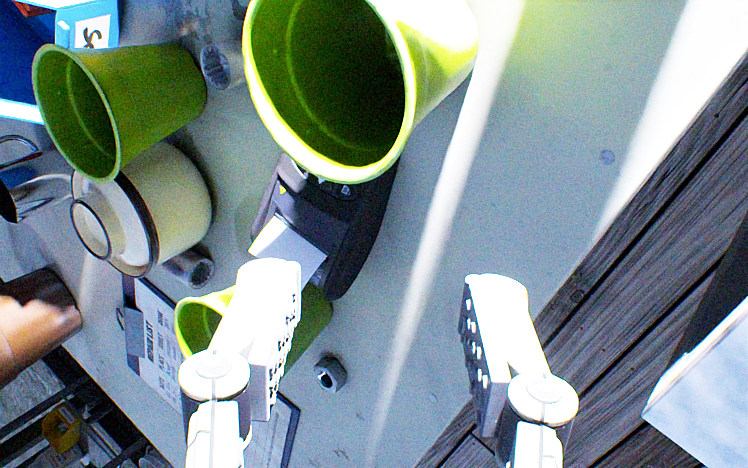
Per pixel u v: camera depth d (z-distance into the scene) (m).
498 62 0.400
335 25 0.402
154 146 0.625
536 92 0.393
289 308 0.133
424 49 0.334
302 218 0.508
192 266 0.685
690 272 1.290
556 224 0.424
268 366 0.117
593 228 0.409
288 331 0.134
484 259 0.474
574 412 0.108
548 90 0.388
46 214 0.940
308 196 0.496
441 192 0.472
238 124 0.580
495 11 0.386
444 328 0.531
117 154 0.511
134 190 0.581
